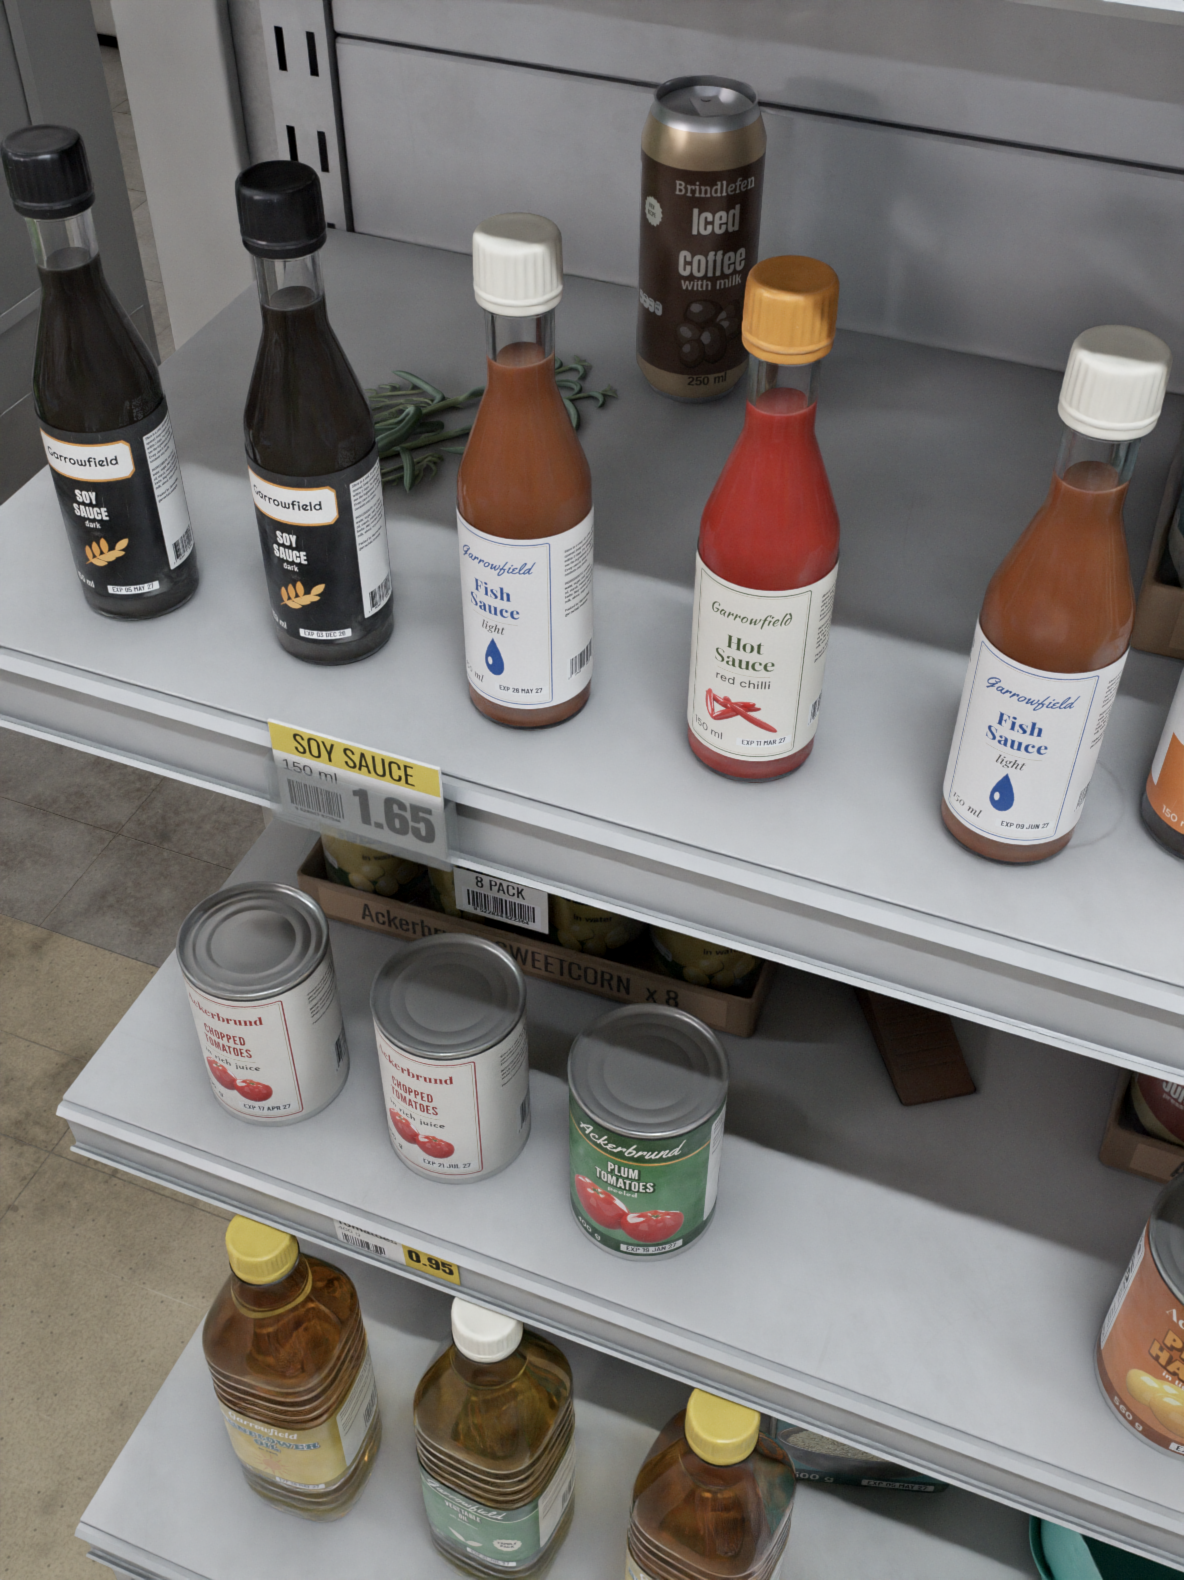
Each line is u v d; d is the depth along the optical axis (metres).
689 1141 0.769
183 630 0.663
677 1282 0.826
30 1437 1.508
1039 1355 0.799
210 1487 1.075
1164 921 0.556
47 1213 1.671
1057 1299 0.820
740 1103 0.901
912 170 0.773
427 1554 1.045
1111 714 0.629
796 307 0.481
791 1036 0.933
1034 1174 0.870
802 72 0.762
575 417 0.767
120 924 1.941
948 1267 0.832
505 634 0.587
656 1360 0.838
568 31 0.791
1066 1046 0.566
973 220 0.777
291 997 0.825
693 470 0.744
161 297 2.988
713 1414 0.825
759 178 0.716
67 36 2.143
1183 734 0.547
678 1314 0.813
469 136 0.847
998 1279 0.827
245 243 0.541
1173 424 0.771
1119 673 0.523
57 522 0.715
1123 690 0.639
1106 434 0.463
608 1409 1.112
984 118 0.745
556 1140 0.884
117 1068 0.916
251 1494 1.071
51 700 0.664
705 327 0.749
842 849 0.579
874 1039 0.928
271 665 0.648
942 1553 1.046
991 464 0.747
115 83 3.661
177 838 2.039
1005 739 0.535
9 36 2.051
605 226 0.851
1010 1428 0.773
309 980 0.829
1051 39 0.713
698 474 0.741
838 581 0.687
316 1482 1.011
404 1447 1.093
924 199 0.780
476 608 0.588
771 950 0.598
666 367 0.767
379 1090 0.906
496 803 0.598
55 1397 1.535
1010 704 0.525
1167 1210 0.728
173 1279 1.620
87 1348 1.569
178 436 0.762
